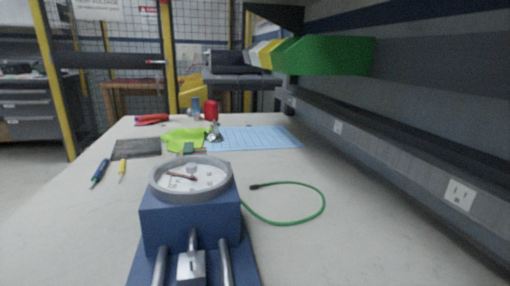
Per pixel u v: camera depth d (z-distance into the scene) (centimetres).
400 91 51.1
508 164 31.2
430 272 31.7
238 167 58.8
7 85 206.8
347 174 56.9
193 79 131.9
